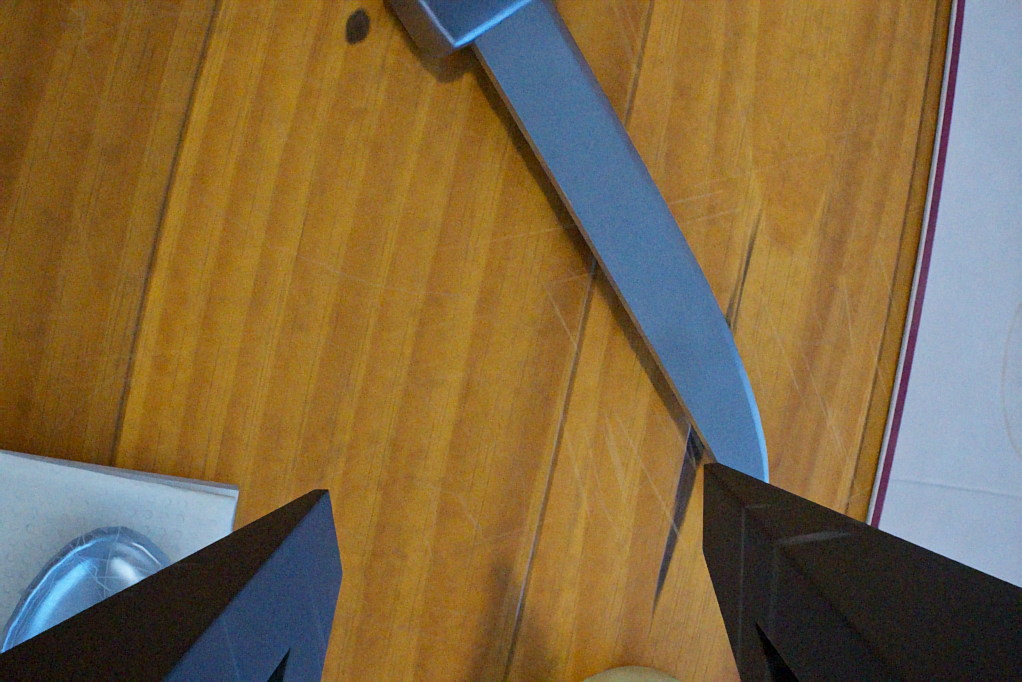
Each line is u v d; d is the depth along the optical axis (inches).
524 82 8.46
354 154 8.23
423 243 8.57
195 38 7.55
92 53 7.21
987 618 2.59
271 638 3.44
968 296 11.63
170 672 2.66
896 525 11.39
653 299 9.18
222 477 7.97
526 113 8.48
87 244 7.34
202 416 7.86
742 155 10.00
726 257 10.01
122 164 7.40
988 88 11.56
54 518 7.15
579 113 8.72
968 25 11.33
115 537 7.09
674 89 9.57
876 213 10.91
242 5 7.69
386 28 8.25
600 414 9.51
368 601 8.62
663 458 9.88
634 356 9.62
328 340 8.28
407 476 8.69
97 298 7.41
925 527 11.64
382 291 8.45
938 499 11.70
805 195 10.42
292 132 7.98
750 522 3.55
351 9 8.10
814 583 2.95
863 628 2.64
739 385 9.70
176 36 7.49
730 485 3.86
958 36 11.25
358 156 8.25
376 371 8.49
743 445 9.77
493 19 7.99
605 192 8.88
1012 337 12.10
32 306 7.19
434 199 8.58
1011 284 12.01
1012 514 12.45
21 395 7.20
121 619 2.99
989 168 11.65
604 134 8.85
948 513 11.82
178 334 7.72
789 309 10.44
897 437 11.25
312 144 8.07
